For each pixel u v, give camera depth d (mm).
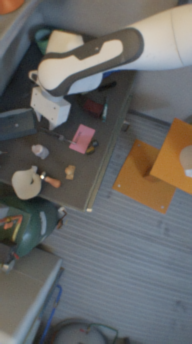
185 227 1515
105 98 831
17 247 772
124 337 1350
